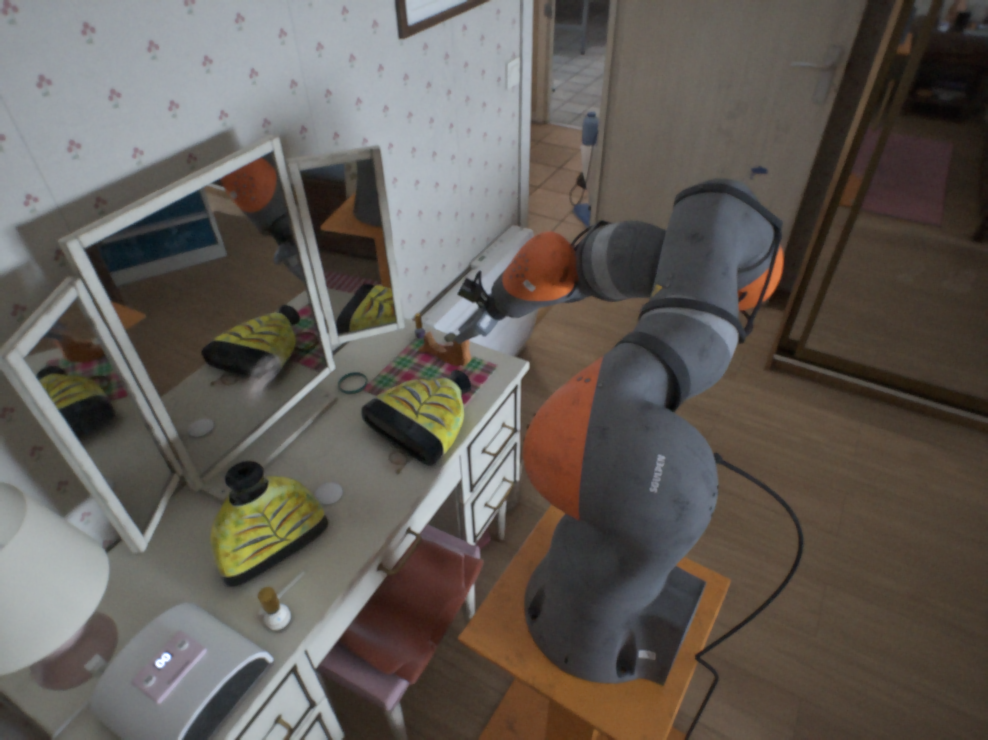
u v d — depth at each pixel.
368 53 1.388
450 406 1.373
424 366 1.562
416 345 1.622
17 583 0.829
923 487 2.187
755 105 2.474
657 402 0.868
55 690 1.014
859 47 2.348
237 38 1.103
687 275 0.886
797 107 2.401
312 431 1.416
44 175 0.910
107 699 0.942
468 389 1.457
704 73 2.505
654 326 0.854
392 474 1.322
